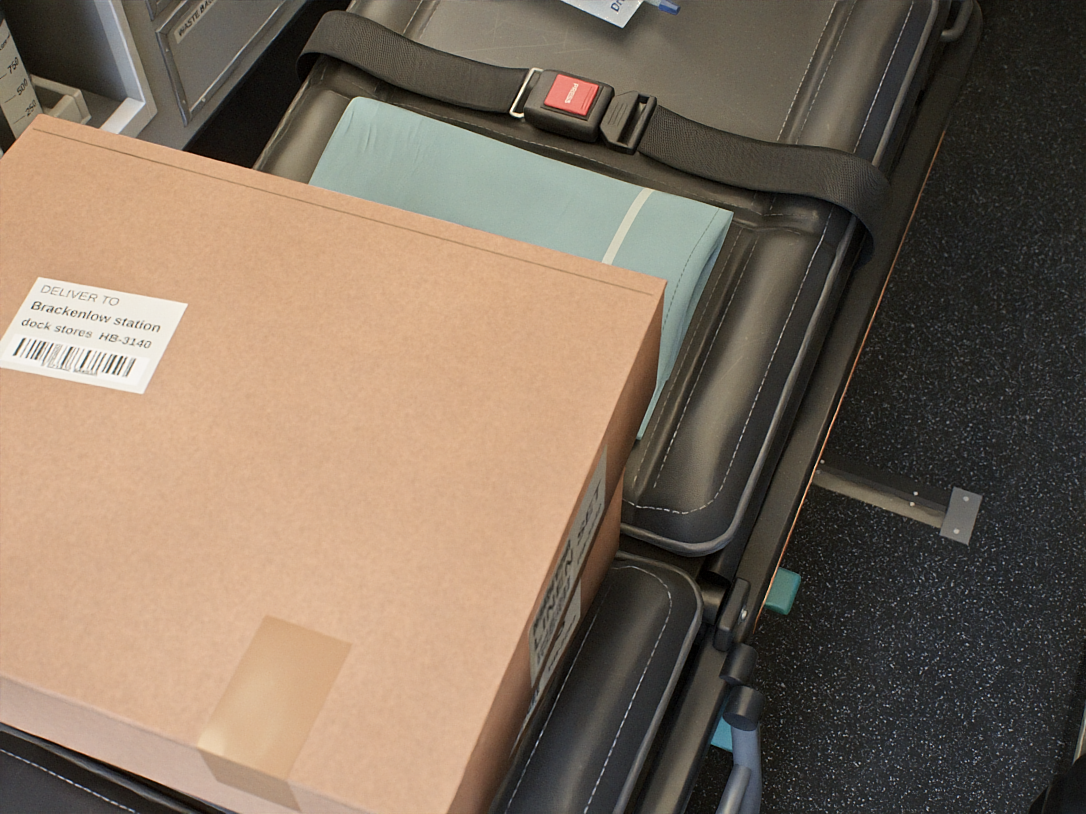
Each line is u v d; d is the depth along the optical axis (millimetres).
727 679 1008
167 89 1523
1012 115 1869
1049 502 1508
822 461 1542
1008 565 1463
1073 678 1386
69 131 910
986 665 1396
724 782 1329
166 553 719
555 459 750
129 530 728
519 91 1154
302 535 724
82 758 910
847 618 1430
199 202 869
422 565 713
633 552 1033
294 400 776
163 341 803
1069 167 1809
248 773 661
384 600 701
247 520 730
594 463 761
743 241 1084
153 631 693
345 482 743
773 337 1024
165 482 746
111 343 803
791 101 1124
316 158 1140
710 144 1105
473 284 825
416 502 735
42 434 766
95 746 735
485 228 1053
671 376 1028
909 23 1139
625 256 1016
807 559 1471
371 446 757
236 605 701
